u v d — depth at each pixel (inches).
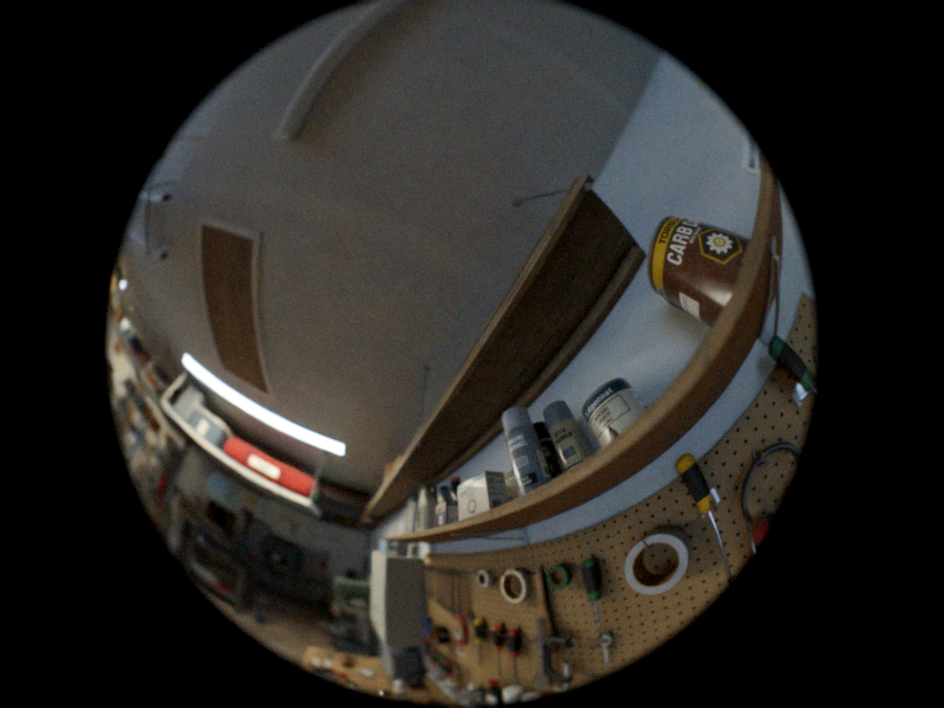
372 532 101.08
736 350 3.25
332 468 78.80
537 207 27.16
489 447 29.70
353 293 33.45
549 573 8.66
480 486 15.21
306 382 45.03
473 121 18.68
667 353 10.96
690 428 7.08
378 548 70.32
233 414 55.94
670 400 4.34
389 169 22.43
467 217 28.00
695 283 5.83
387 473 55.23
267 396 47.34
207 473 64.14
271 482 45.84
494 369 22.98
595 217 13.80
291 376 43.60
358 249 29.17
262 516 82.15
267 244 24.92
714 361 3.18
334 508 134.48
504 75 12.69
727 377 4.44
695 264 5.49
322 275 30.69
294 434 56.62
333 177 21.42
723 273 3.81
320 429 57.86
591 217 13.84
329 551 97.02
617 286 16.31
